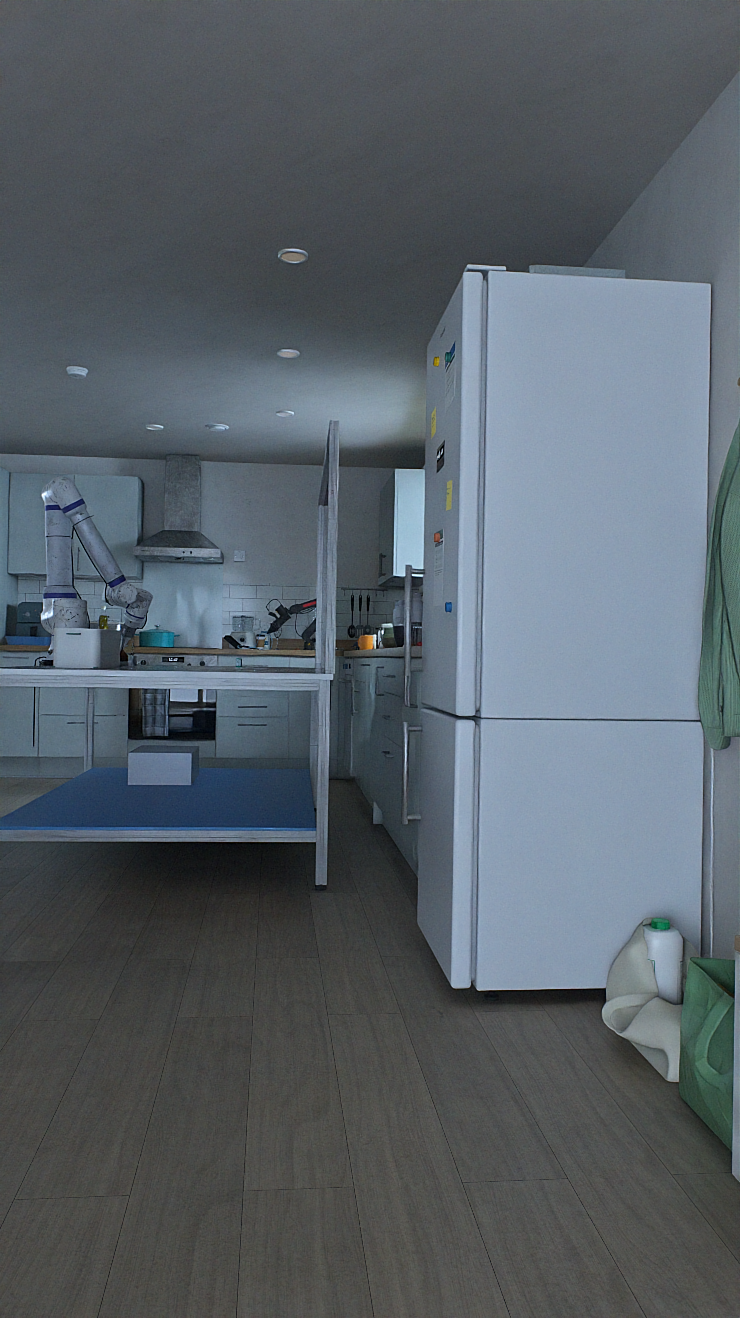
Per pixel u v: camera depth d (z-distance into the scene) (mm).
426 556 2963
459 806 2440
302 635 6901
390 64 2400
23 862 4005
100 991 2495
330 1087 1963
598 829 2477
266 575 7413
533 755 2460
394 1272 1375
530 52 2343
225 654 7379
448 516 2599
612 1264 1402
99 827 3551
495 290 2455
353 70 2427
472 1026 2302
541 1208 1542
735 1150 1451
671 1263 1407
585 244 3417
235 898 3473
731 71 2404
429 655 2872
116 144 2800
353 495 7483
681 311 2504
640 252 3036
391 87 2497
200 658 6746
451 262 3592
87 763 5359
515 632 2457
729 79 2437
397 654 3891
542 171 2912
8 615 6961
